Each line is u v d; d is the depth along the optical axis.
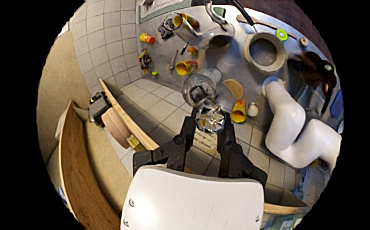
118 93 0.589
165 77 0.711
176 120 0.459
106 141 0.318
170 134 0.397
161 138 0.378
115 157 0.277
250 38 0.186
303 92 0.155
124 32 0.407
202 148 0.358
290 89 0.233
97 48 0.301
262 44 0.218
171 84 0.715
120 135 0.221
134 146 0.217
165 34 0.408
